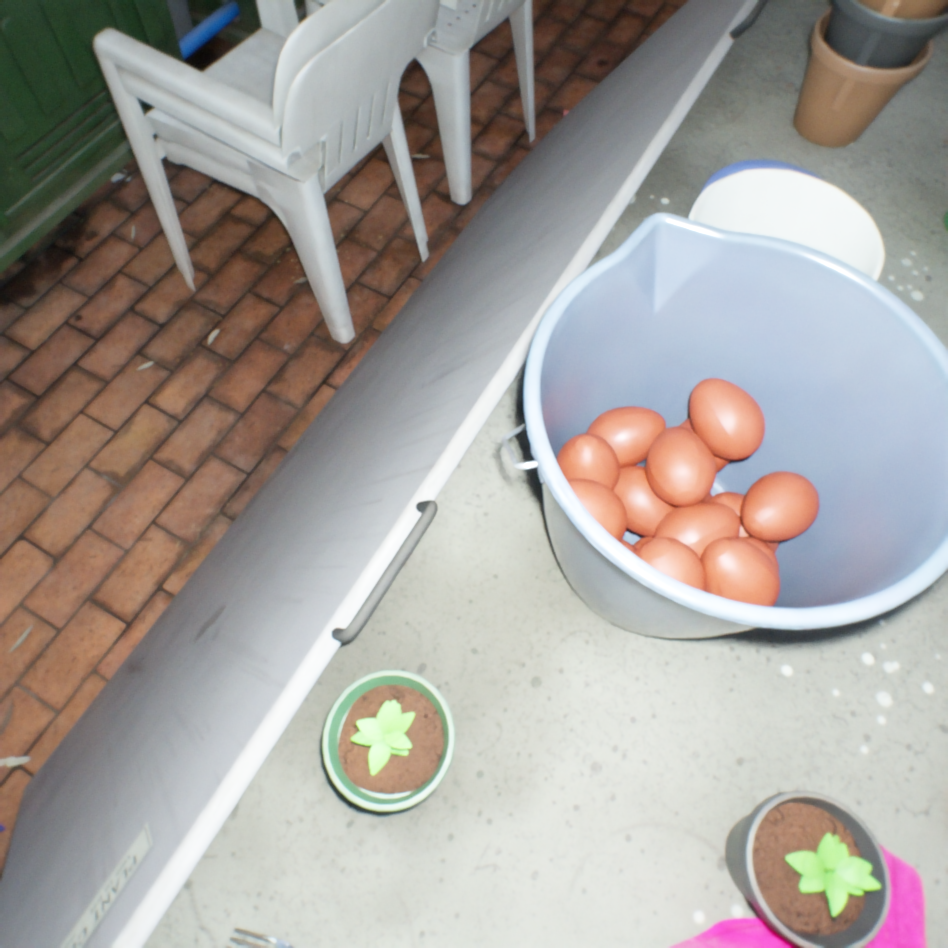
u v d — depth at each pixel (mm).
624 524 570
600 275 513
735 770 610
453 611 672
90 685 1409
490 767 609
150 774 711
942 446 470
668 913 561
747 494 601
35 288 1876
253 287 1883
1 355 1776
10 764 1334
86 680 1414
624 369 635
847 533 552
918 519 465
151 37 1982
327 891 566
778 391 616
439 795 599
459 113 1797
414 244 1958
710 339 610
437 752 539
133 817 658
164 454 1649
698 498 579
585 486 560
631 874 573
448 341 1031
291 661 608
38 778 1253
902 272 872
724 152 969
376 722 512
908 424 505
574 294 500
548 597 679
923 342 486
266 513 1271
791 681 644
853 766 612
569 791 601
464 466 743
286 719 566
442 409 789
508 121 2197
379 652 654
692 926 557
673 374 652
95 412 1700
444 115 1822
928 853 582
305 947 549
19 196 1873
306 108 1180
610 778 606
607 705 634
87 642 1448
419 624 666
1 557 1533
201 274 1903
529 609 673
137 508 1586
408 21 1283
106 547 1543
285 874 571
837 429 578
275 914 559
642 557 535
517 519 716
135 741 861
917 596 682
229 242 1957
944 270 874
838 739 622
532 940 552
